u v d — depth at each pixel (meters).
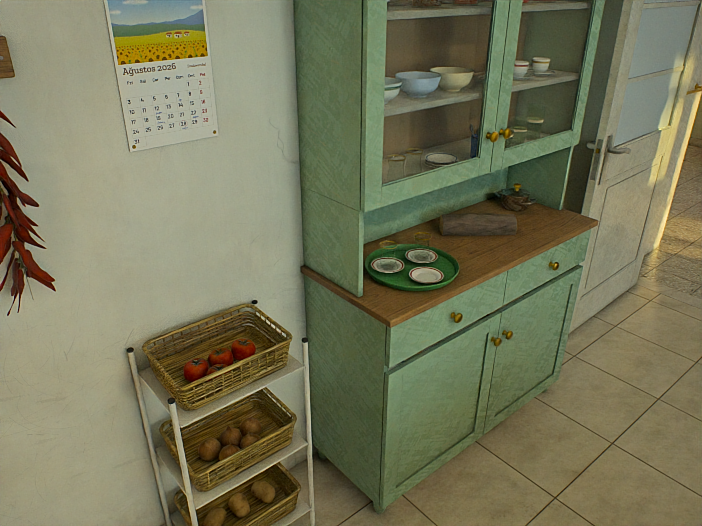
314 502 2.054
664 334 3.002
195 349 1.652
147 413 1.672
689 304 3.273
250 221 1.665
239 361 1.470
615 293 3.281
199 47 1.376
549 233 2.079
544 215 2.233
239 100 1.501
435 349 1.785
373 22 1.320
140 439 1.690
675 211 4.565
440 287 1.718
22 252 1.214
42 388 1.433
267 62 1.514
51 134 1.237
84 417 1.541
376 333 1.652
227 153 1.535
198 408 1.448
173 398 1.362
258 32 1.466
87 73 1.239
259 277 1.763
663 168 3.101
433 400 1.907
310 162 1.655
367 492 1.984
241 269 1.707
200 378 1.410
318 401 2.069
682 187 5.082
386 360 1.656
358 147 1.466
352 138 1.474
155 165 1.416
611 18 2.542
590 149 2.852
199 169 1.499
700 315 3.168
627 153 2.565
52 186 1.277
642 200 3.055
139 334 1.560
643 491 2.087
